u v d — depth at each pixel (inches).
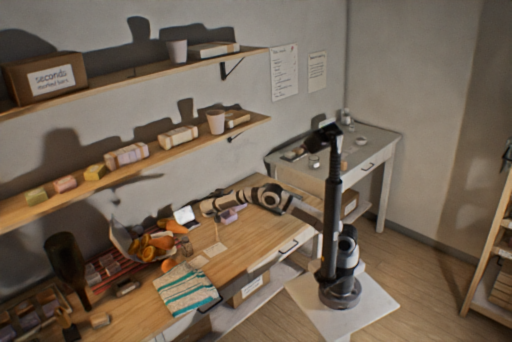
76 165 55.84
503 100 74.87
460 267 94.39
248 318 84.98
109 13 51.96
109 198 62.05
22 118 47.71
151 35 58.22
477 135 82.17
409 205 104.32
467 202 90.10
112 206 62.96
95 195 59.89
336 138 37.15
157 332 48.02
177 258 61.27
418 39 84.33
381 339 76.76
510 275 69.44
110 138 58.83
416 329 78.13
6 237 50.67
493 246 68.43
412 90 90.73
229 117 69.23
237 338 79.89
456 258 97.73
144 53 58.40
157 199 69.81
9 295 53.33
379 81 96.96
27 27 44.51
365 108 103.67
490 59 73.78
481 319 78.45
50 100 42.28
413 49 86.29
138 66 57.66
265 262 64.48
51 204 46.62
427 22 81.04
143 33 57.08
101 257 60.02
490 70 74.64
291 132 94.00
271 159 86.80
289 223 68.68
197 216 72.44
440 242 100.35
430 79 85.99
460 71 79.73
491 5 69.56
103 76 52.73
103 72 54.40
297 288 55.31
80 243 60.32
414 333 77.22
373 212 115.64
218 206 52.01
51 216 55.12
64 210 56.49
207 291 53.27
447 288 88.17
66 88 43.85
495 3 68.87
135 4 54.41
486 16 71.08
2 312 49.88
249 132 82.70
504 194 63.23
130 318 49.70
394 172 104.24
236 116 69.52
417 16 82.24
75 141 54.55
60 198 47.96
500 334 74.32
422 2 80.00
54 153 52.64
